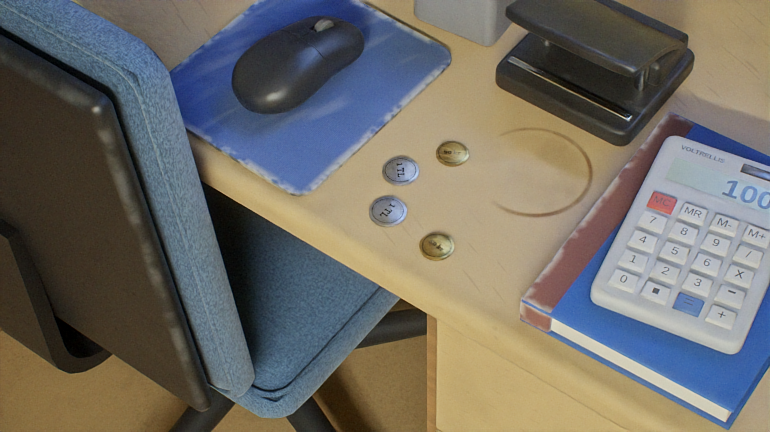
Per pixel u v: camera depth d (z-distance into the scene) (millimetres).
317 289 1378
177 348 1189
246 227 1418
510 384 1052
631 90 1106
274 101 1091
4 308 1342
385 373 1871
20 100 1017
